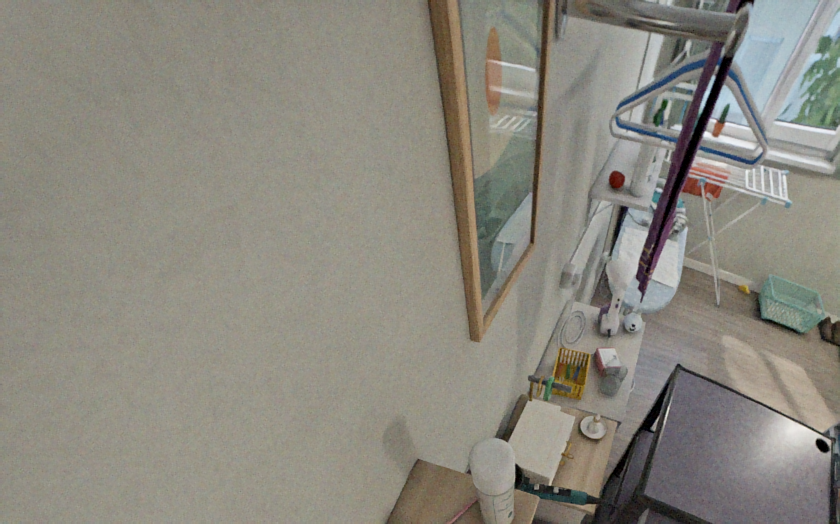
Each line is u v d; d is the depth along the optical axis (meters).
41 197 0.100
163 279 0.127
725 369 2.483
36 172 0.099
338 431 0.303
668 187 0.576
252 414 0.203
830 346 2.716
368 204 0.223
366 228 0.233
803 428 1.031
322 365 0.252
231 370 0.176
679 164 0.527
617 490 1.338
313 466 0.284
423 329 0.386
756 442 0.997
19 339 0.102
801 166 1.961
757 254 2.586
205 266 0.140
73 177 0.104
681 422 1.003
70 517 0.123
